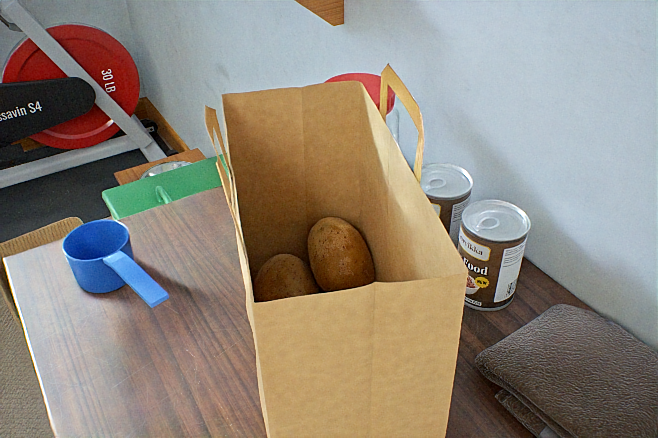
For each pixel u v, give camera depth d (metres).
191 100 2.011
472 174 0.895
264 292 0.623
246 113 0.565
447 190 0.766
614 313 0.749
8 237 1.989
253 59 1.454
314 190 0.630
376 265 0.619
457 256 0.382
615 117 0.657
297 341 0.375
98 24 2.320
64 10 2.235
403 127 1.008
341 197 0.642
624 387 0.611
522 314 0.747
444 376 0.421
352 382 0.407
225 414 0.646
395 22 0.934
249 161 0.596
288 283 0.615
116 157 2.352
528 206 0.817
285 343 0.374
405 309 0.374
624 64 0.628
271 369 0.385
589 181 0.716
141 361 0.702
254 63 1.456
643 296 0.703
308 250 0.628
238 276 0.808
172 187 1.281
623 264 0.713
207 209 0.922
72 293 0.789
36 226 2.031
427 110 0.937
